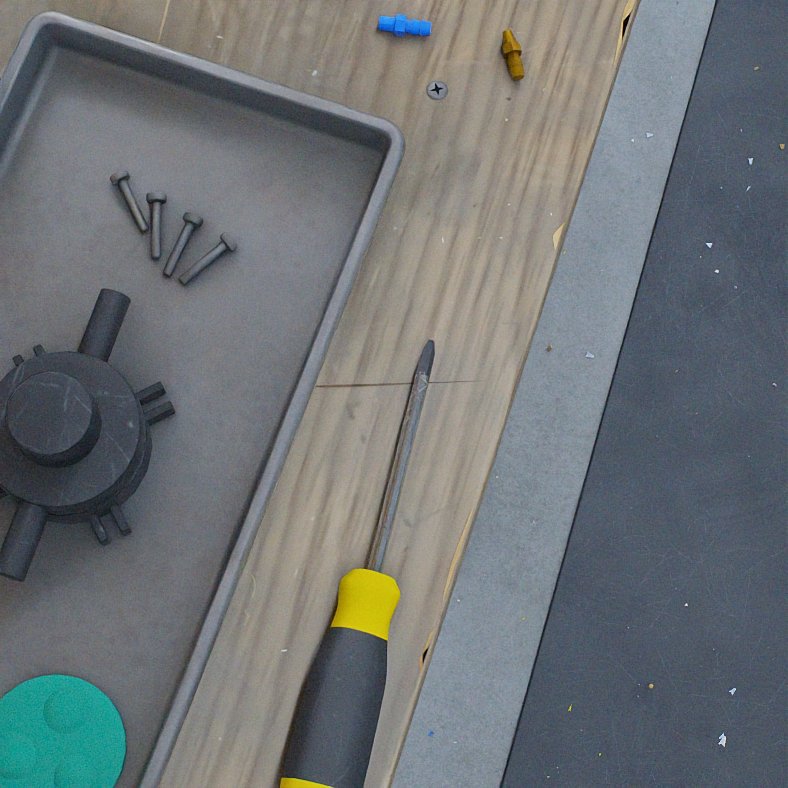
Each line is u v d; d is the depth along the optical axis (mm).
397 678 738
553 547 1664
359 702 712
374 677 718
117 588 745
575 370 1709
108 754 725
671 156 1764
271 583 749
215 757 730
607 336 1717
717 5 1800
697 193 1747
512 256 785
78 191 792
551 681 1626
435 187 794
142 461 744
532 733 1614
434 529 754
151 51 789
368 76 808
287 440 742
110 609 743
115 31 792
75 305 778
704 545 1657
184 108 801
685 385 1697
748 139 1761
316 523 755
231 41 814
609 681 1625
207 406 765
